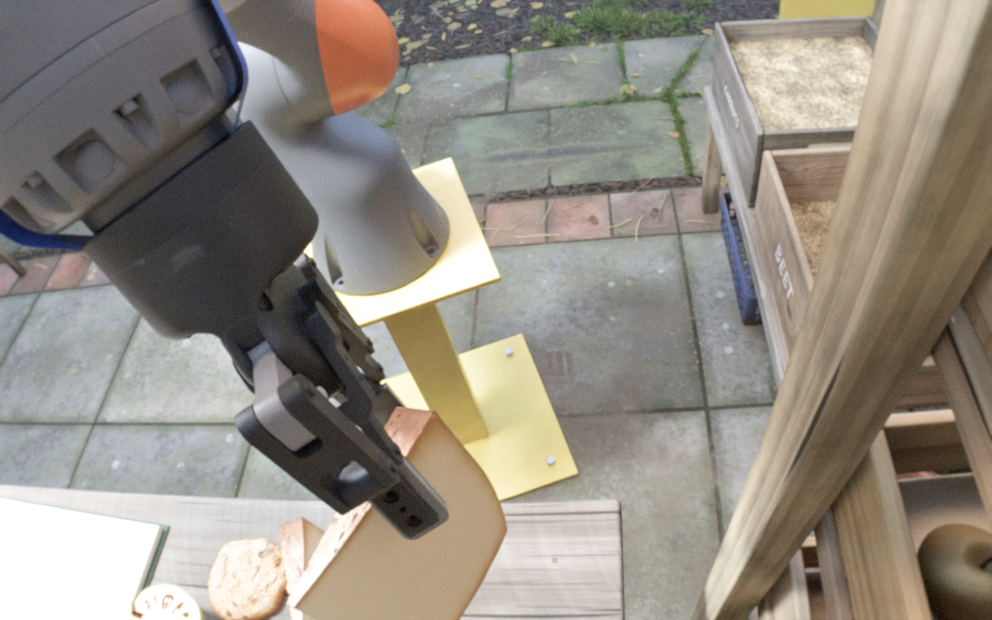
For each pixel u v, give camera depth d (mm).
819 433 253
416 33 2984
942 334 200
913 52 140
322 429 198
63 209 175
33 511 662
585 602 527
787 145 1204
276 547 594
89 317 2169
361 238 965
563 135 2289
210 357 1938
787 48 1442
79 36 152
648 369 1644
